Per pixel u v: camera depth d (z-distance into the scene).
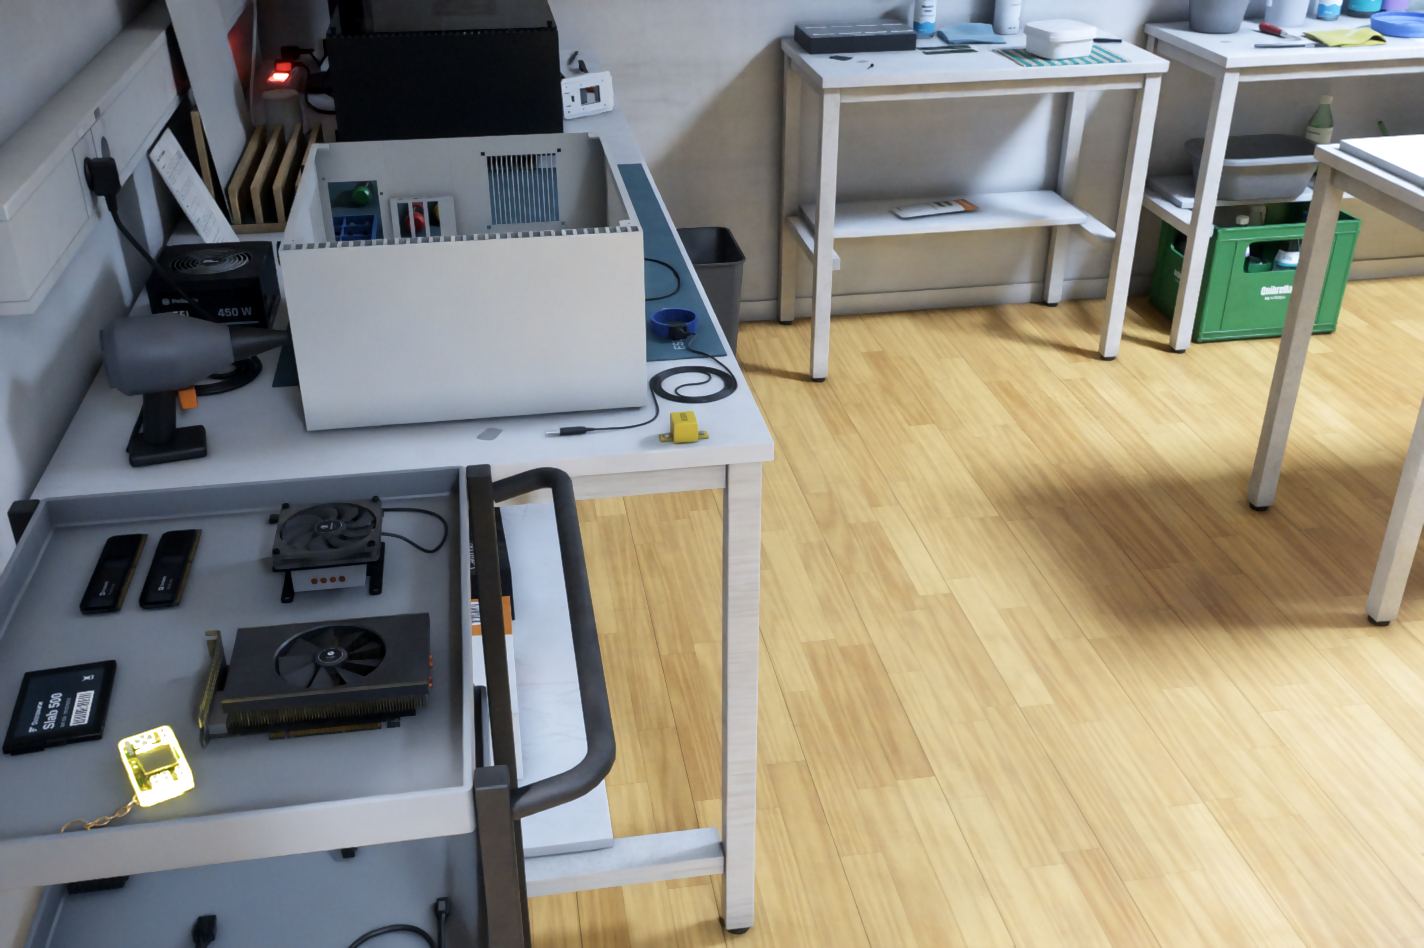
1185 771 2.247
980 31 3.571
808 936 1.942
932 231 3.633
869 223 3.647
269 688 1.084
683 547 2.860
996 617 2.632
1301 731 2.336
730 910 1.919
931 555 2.830
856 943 1.931
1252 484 2.979
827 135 3.270
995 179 3.874
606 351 1.602
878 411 3.425
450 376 1.585
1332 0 3.692
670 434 1.582
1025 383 3.567
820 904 1.995
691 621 2.623
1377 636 2.577
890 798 2.190
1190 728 2.342
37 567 1.305
